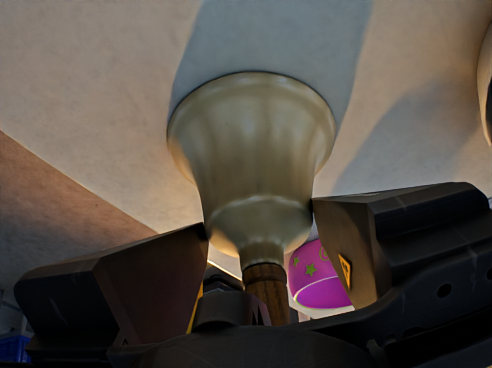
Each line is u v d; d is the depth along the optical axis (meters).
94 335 0.086
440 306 0.064
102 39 0.140
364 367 0.052
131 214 0.233
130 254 0.100
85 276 0.082
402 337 0.071
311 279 0.248
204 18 0.137
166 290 0.115
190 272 0.134
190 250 0.138
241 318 0.058
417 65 0.154
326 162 0.202
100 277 0.085
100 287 0.083
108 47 0.143
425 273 0.062
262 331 0.055
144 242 0.108
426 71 0.156
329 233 0.124
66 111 0.167
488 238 0.062
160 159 0.196
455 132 0.186
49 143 0.182
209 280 2.080
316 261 0.250
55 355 0.083
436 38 0.141
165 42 0.144
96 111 0.169
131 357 0.072
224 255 0.276
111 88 0.160
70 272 0.083
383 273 0.073
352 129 0.184
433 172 0.212
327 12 0.135
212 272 2.004
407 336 0.071
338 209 0.104
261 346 0.052
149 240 0.112
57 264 0.089
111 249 0.106
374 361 0.057
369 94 0.167
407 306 0.065
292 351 0.051
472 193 0.071
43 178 1.373
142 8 0.131
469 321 0.069
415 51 0.148
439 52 0.147
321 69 0.157
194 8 0.133
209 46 0.147
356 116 0.178
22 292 0.086
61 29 0.134
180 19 0.136
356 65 0.155
